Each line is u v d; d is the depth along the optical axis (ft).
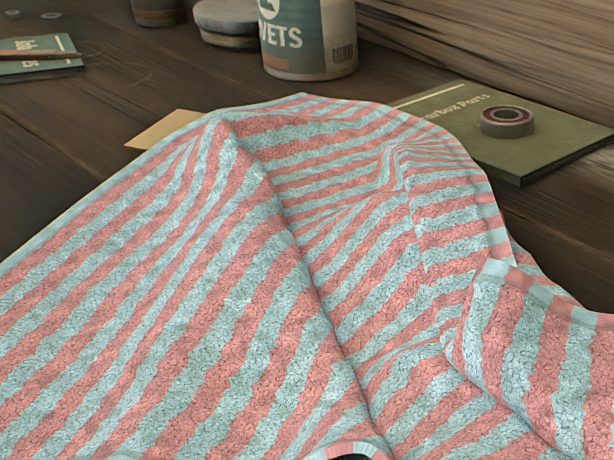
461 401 1.281
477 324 1.243
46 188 2.006
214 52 2.815
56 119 2.330
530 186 2.090
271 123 2.131
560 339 1.256
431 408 1.285
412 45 2.797
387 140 2.220
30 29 2.946
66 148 2.183
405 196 1.735
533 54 2.462
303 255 1.726
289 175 2.060
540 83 2.487
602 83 2.336
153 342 1.431
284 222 1.788
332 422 1.221
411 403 1.303
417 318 1.513
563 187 2.091
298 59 2.579
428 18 2.697
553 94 2.470
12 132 2.256
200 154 1.977
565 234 1.905
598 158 2.226
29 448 1.290
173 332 1.435
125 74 2.623
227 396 1.344
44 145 2.197
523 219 1.969
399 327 1.509
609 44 2.271
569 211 1.991
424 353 1.367
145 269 1.670
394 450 1.237
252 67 2.710
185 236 1.759
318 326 1.442
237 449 1.256
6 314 1.565
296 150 2.151
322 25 2.540
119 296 1.600
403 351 1.379
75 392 1.394
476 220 1.599
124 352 1.451
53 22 3.016
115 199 1.935
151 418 1.279
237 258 1.588
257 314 1.466
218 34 2.800
